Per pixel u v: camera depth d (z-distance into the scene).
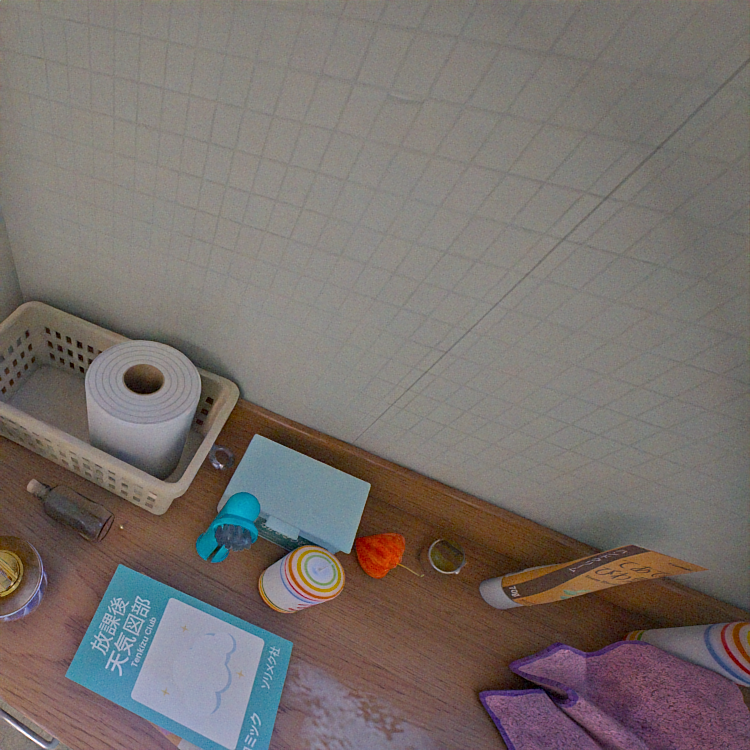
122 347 0.352
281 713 0.322
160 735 0.313
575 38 0.162
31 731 0.391
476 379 0.286
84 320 0.417
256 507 0.288
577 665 0.313
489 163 0.201
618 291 0.214
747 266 0.186
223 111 0.238
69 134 0.294
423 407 0.323
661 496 0.285
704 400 0.231
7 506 0.406
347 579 0.376
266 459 0.373
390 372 0.314
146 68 0.240
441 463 0.357
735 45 0.147
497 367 0.272
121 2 0.222
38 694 0.325
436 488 0.368
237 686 0.305
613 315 0.222
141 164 0.285
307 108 0.218
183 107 0.246
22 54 0.268
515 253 0.222
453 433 0.328
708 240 0.185
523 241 0.217
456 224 0.225
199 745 0.286
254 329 0.345
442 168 0.210
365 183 0.231
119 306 0.403
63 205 0.344
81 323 0.414
